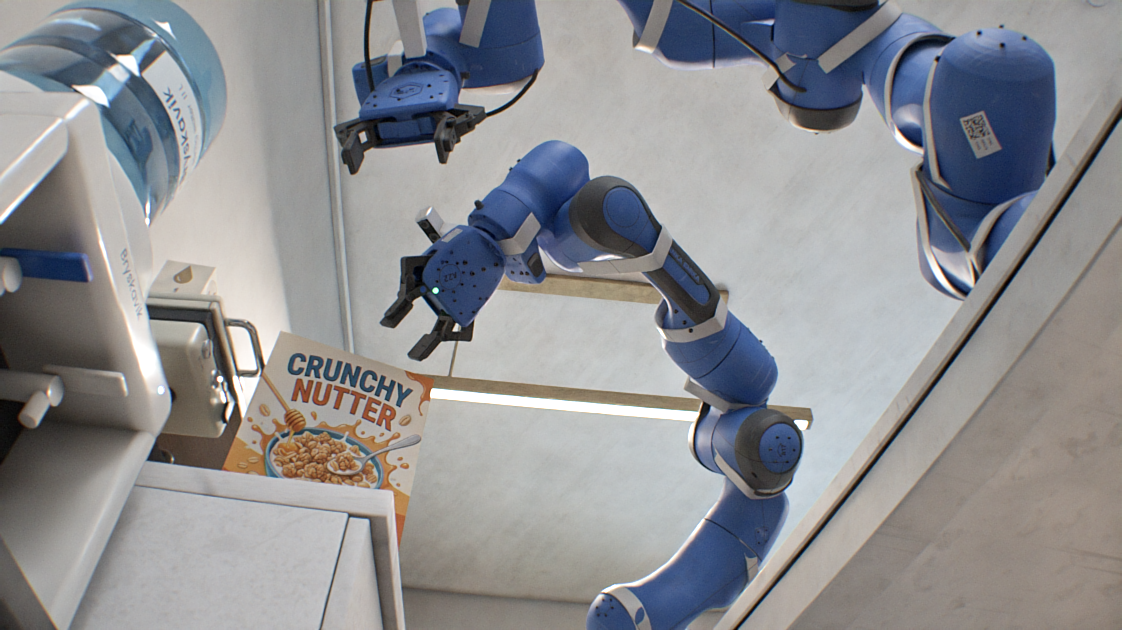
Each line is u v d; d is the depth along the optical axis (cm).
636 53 233.4
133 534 68.3
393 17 229.0
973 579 50.4
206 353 91.0
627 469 341.6
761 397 124.1
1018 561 49.2
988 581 50.6
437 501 359.4
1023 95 61.1
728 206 263.4
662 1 98.2
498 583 396.5
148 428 68.3
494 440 333.9
